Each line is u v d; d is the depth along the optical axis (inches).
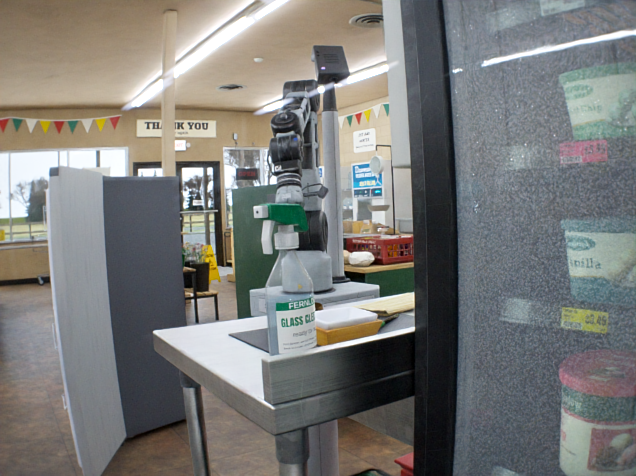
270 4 197.06
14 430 98.40
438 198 25.80
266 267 143.25
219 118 431.04
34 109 347.26
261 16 215.93
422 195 29.83
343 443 100.02
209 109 424.61
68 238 77.40
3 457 84.56
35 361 154.13
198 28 224.65
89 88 311.79
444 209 25.52
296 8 208.56
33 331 197.39
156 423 104.20
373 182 377.25
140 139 395.25
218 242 436.80
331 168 67.19
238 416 115.57
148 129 397.93
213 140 428.94
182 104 395.17
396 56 32.05
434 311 26.45
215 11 205.16
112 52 244.43
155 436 102.85
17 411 109.79
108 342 93.80
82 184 84.25
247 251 152.22
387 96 400.98
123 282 99.27
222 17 213.26
